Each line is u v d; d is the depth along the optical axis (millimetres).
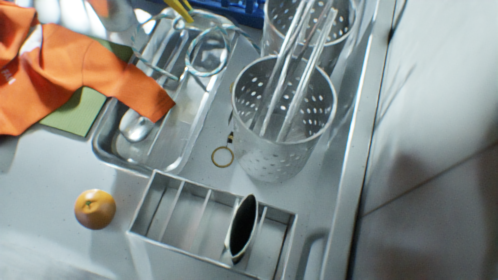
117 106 480
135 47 512
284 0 451
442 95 208
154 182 401
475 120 163
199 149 481
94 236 431
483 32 181
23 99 504
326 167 424
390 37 390
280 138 423
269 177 440
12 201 448
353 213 306
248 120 498
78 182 460
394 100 303
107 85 516
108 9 514
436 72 227
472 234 140
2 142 483
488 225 132
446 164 178
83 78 520
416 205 198
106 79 520
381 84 367
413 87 263
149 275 412
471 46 189
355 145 333
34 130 491
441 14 250
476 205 143
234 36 528
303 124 480
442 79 214
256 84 418
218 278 412
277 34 394
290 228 392
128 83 487
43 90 510
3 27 545
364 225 282
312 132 455
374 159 310
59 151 478
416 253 182
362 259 263
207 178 464
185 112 503
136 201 450
